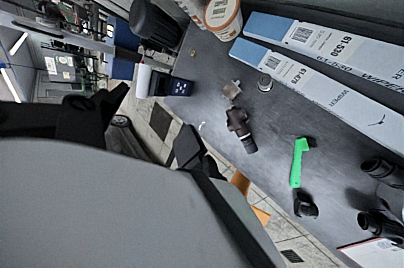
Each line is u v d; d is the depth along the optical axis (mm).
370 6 140
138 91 283
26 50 4039
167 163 2227
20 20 376
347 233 229
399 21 134
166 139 2077
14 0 3413
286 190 308
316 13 194
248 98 330
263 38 256
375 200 193
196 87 435
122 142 2178
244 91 332
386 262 190
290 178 289
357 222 215
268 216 377
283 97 272
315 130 242
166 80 317
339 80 198
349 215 223
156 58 1818
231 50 303
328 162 236
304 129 256
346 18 171
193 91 447
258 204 1250
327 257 881
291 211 307
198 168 85
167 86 333
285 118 279
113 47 714
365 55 157
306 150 250
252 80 310
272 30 233
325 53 189
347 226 228
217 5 243
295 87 234
